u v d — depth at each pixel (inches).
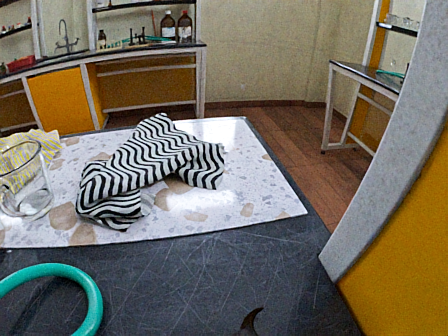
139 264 9.49
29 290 7.30
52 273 7.78
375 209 6.73
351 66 56.46
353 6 80.23
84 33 72.64
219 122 20.83
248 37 91.34
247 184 14.17
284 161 74.89
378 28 56.77
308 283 9.12
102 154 16.03
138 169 13.79
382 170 6.35
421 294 4.94
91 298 7.25
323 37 95.47
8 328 5.54
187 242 10.70
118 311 7.59
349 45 89.80
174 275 9.24
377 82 45.81
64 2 61.13
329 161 76.37
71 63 58.87
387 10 53.50
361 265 7.75
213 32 86.92
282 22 90.24
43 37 64.35
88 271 8.79
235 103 107.61
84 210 10.67
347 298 8.48
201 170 14.65
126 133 18.67
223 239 10.97
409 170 5.33
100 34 75.05
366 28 77.43
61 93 64.14
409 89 4.95
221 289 8.87
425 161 4.96
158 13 77.09
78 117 71.93
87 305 7.51
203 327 7.50
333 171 71.77
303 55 101.33
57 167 14.46
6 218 10.11
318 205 59.13
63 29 66.97
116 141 17.58
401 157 5.58
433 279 4.60
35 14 54.94
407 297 5.45
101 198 11.19
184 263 9.77
